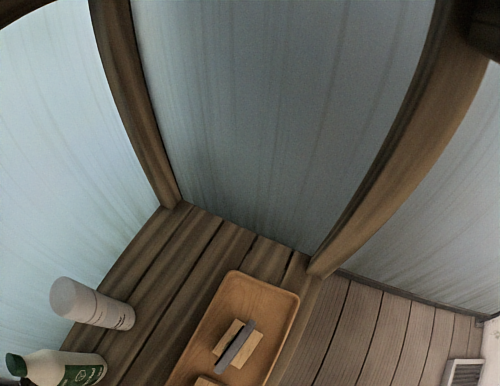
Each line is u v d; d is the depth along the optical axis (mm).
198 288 401
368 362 454
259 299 388
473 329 415
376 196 201
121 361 278
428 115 118
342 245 294
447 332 452
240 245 467
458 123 105
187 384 268
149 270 417
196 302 382
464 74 79
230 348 196
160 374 277
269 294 395
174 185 492
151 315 354
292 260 446
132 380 256
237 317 363
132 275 405
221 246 464
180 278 412
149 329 335
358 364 455
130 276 403
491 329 340
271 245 469
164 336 330
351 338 516
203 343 326
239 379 283
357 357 471
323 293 620
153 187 469
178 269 424
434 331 472
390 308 565
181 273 419
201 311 370
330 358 480
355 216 238
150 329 335
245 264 439
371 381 407
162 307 368
